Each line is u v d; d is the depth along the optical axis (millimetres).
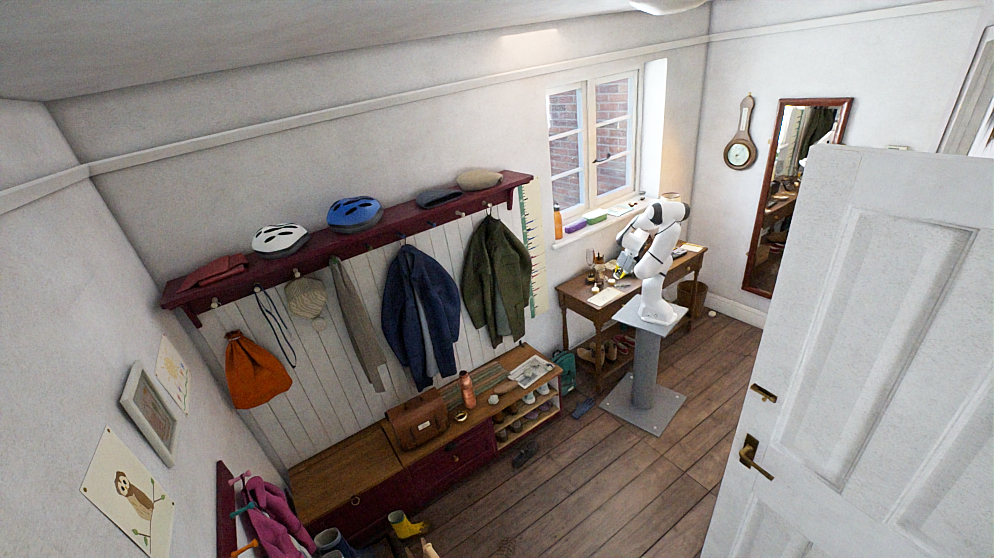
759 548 1436
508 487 2412
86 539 673
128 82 1229
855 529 1064
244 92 1518
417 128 1926
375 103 1764
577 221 2839
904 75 2018
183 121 1452
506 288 2481
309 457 2275
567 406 2888
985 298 693
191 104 1446
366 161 1858
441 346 2402
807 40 2302
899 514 957
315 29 1011
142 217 1491
